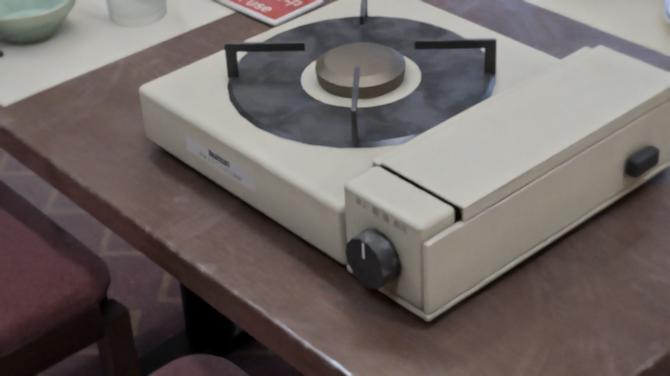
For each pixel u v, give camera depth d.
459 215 0.903
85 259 1.439
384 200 0.867
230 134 0.995
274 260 0.960
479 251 0.886
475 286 0.901
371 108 1.016
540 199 0.912
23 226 1.491
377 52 1.059
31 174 2.417
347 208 0.896
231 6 1.319
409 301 0.885
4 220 1.502
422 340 0.876
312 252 0.966
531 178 0.893
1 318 1.360
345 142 0.971
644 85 0.975
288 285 0.934
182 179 1.059
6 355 1.370
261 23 1.292
